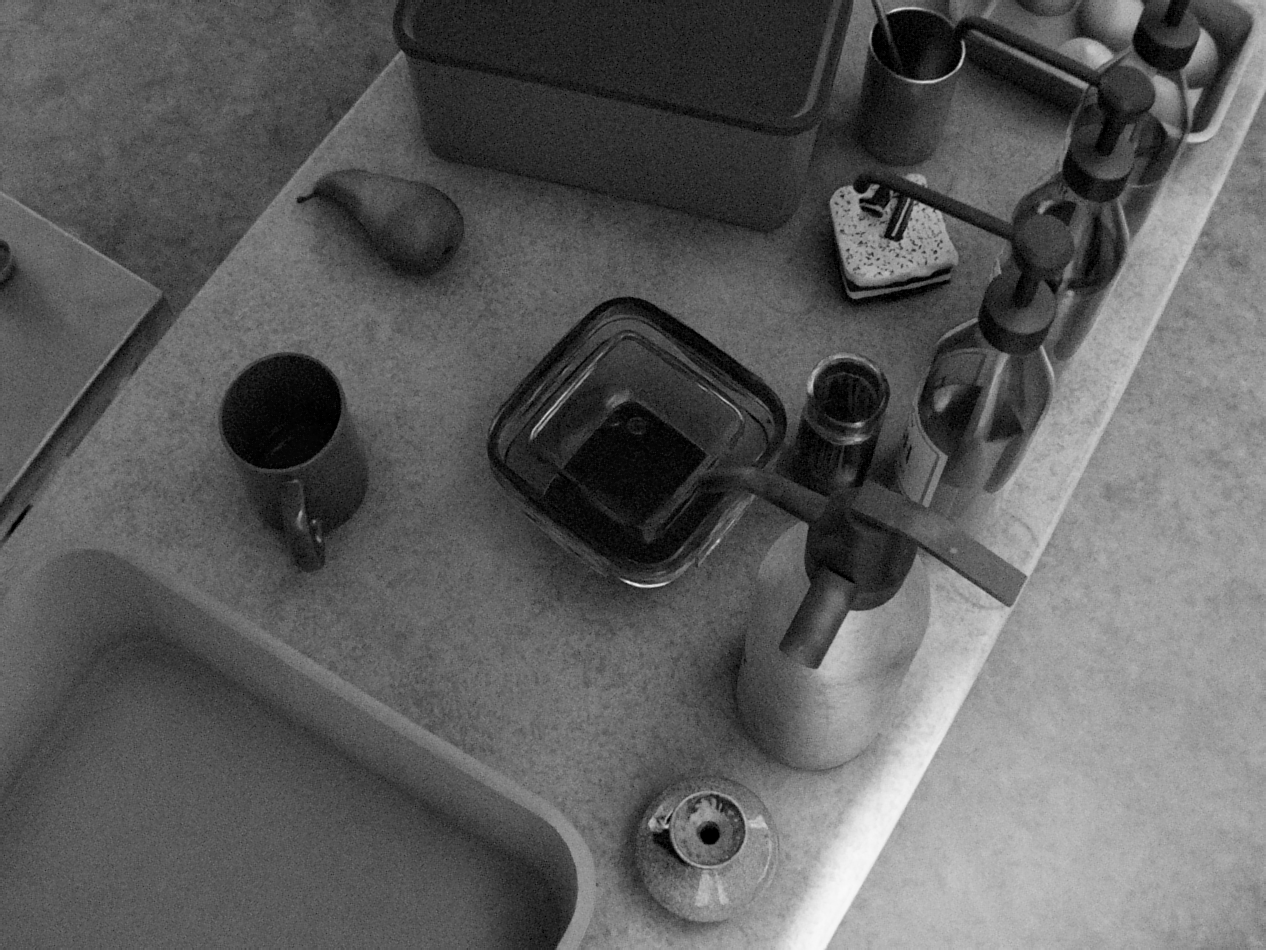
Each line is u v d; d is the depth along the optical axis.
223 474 1.044
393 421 1.060
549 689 0.986
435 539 1.026
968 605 1.009
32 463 1.051
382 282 1.104
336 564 1.018
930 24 1.093
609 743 0.972
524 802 0.820
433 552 1.022
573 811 0.954
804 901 0.932
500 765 0.965
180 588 0.866
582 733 0.974
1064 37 1.198
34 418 1.060
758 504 1.037
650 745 0.971
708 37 1.032
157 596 0.896
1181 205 1.139
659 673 0.990
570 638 0.999
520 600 1.009
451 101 1.073
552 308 1.096
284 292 1.101
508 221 1.125
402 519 1.031
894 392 1.071
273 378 0.991
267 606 1.006
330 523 1.017
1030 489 1.043
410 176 1.141
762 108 1.007
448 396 1.068
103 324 1.091
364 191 1.085
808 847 0.946
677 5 1.043
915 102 1.076
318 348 1.083
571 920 0.795
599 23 1.036
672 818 0.871
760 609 0.820
